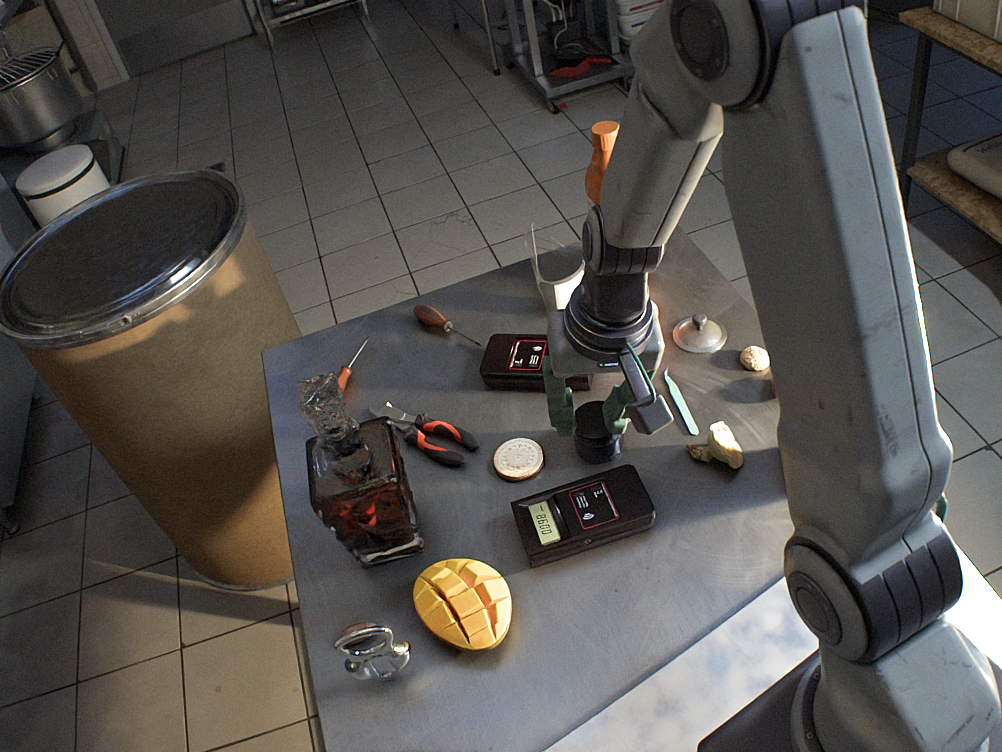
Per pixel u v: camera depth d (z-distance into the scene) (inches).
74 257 62.73
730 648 30.29
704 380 41.09
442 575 34.33
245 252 62.88
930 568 15.33
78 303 57.54
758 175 13.02
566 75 139.25
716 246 105.11
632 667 31.11
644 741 28.39
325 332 49.50
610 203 19.69
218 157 152.59
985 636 28.92
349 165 139.22
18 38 131.27
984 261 94.11
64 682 75.46
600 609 33.17
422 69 163.73
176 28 195.25
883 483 13.61
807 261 12.80
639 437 39.26
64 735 71.23
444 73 160.14
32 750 70.50
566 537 34.70
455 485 39.24
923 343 13.25
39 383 111.72
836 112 11.59
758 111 12.22
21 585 85.36
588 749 28.57
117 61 195.07
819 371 13.86
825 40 11.22
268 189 138.84
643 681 30.04
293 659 73.53
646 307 23.94
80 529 89.91
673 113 14.84
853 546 15.03
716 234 106.92
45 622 81.15
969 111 118.55
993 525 69.54
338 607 35.48
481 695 31.41
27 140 130.86
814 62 11.27
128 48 194.42
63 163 107.65
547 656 32.11
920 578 15.28
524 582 34.75
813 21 11.08
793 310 13.82
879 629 15.10
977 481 73.13
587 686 30.90
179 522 72.17
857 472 13.93
